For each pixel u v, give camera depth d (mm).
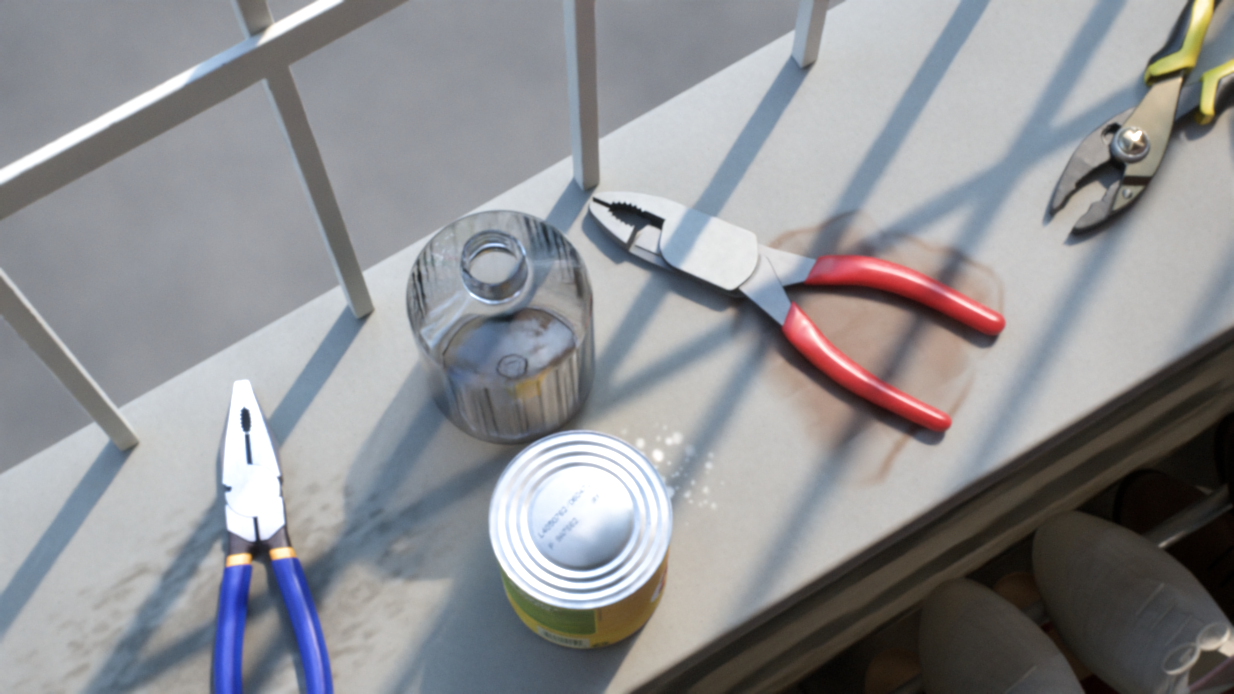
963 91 1077
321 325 1040
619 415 1028
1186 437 1989
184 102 746
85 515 1012
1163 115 1058
